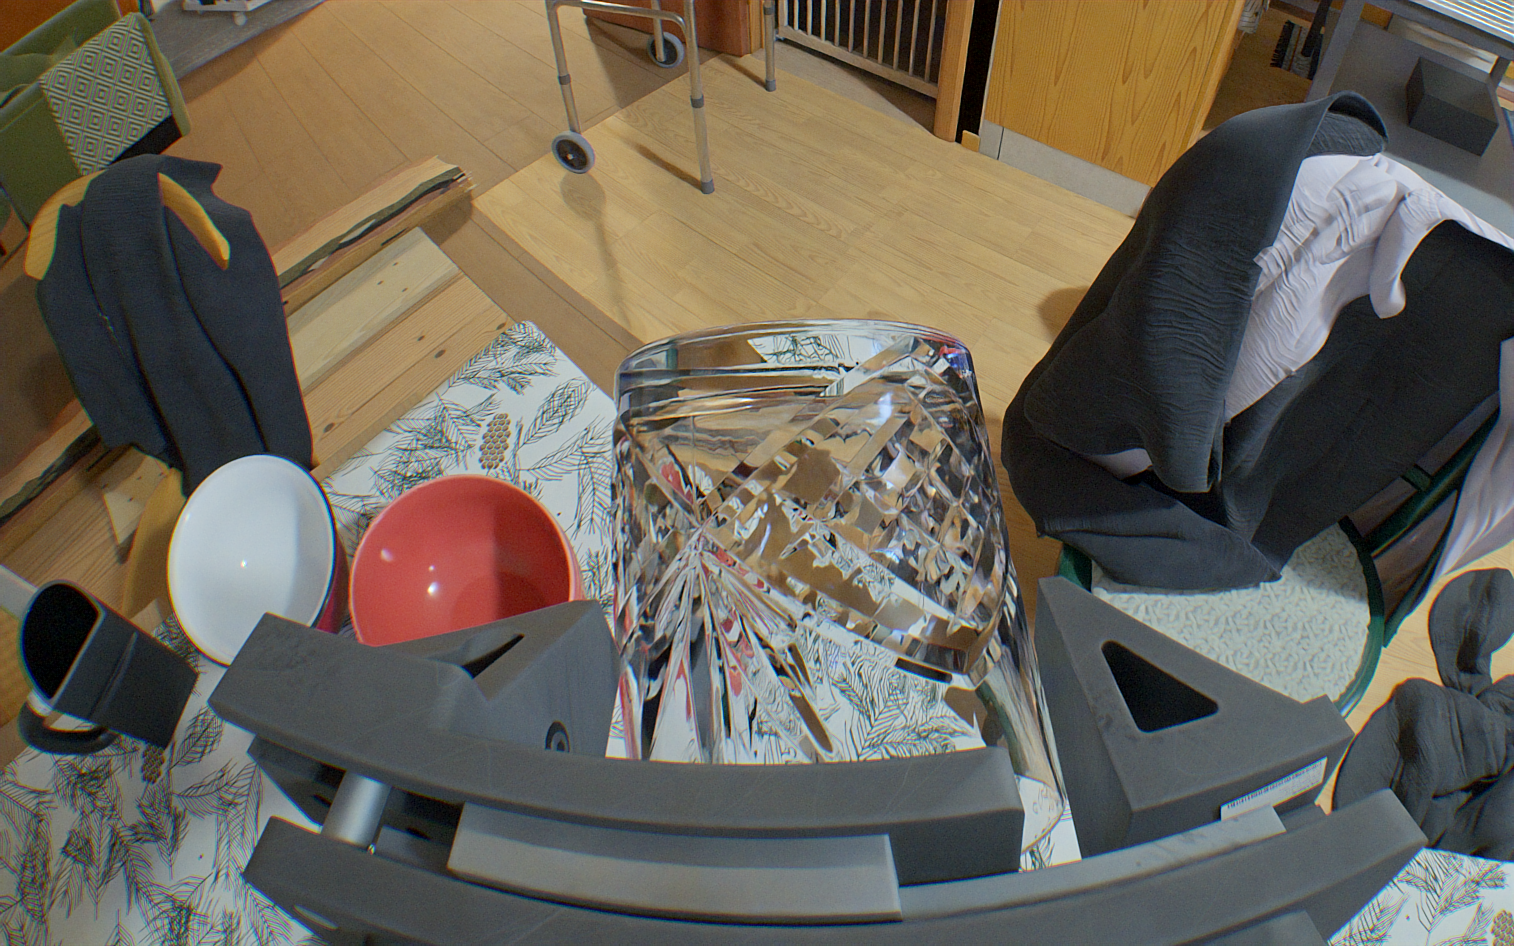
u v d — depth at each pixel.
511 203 1.599
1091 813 0.074
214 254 0.440
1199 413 0.663
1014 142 2.006
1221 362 0.659
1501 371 0.593
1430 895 0.225
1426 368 0.647
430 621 0.295
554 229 1.561
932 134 2.125
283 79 1.797
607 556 0.383
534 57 2.147
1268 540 0.717
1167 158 1.803
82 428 0.584
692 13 1.483
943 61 1.981
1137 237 0.739
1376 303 0.624
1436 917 0.210
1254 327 0.649
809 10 2.302
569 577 0.306
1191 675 0.082
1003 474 1.258
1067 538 0.719
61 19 0.898
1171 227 0.662
